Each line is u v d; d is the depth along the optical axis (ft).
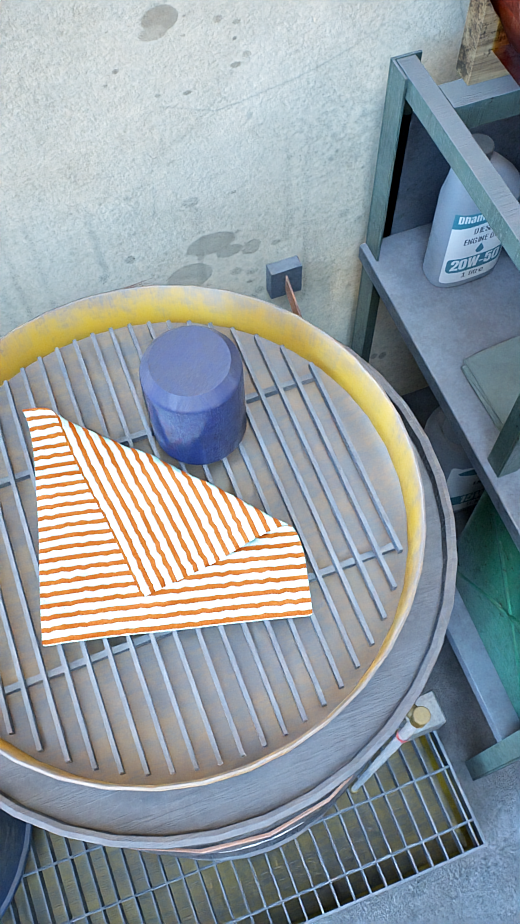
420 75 3.118
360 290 4.426
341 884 5.292
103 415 2.928
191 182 3.493
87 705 2.494
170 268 3.910
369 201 4.017
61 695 2.507
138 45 2.849
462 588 4.985
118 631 2.502
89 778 2.370
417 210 4.024
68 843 5.049
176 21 2.823
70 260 3.624
